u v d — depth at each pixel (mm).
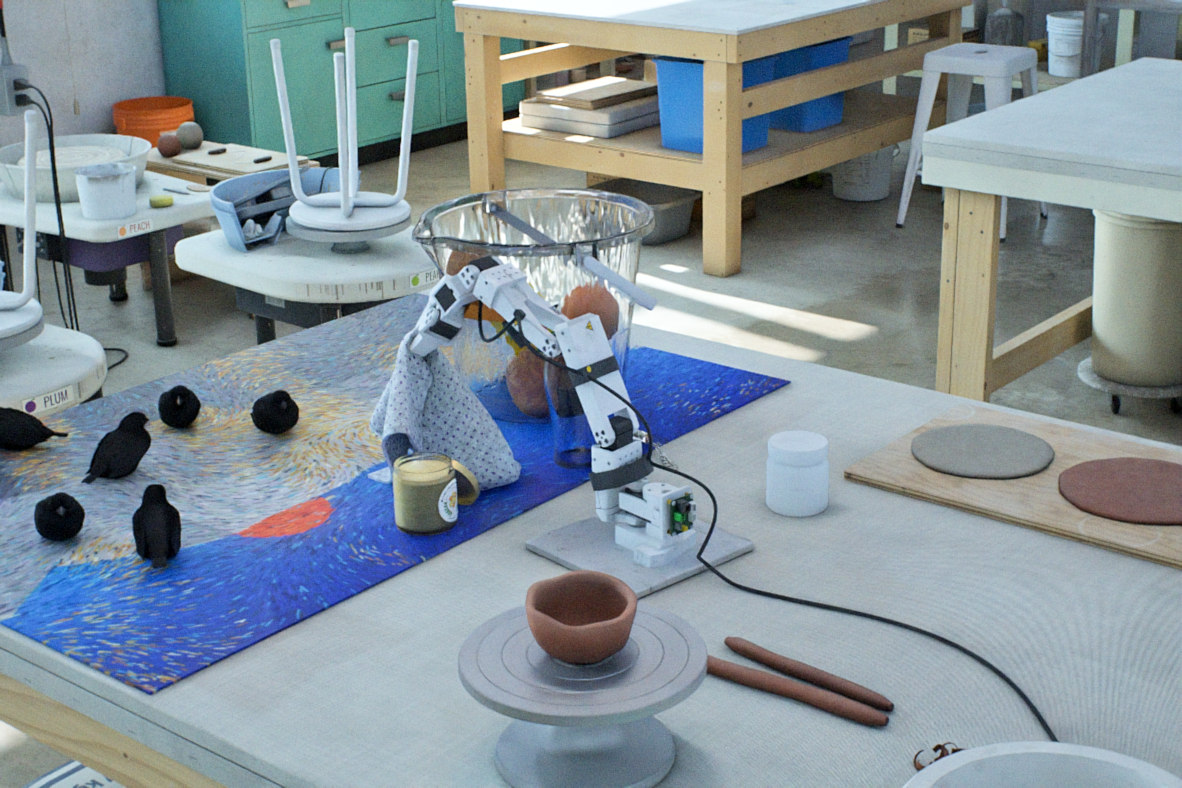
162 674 1795
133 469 2279
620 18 5891
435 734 1685
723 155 5779
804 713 1708
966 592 1941
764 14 5917
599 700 1528
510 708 1522
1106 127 4164
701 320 5489
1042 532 2082
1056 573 1981
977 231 4173
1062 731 1669
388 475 2252
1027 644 1829
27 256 3857
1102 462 2226
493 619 1671
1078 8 9465
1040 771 1487
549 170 7415
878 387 2550
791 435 2157
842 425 2413
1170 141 4013
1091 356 4749
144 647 1849
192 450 2360
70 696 1841
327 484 2245
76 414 2495
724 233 5861
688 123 6031
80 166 5207
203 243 4815
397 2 7432
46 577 2009
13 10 6640
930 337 5297
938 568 1998
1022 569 1991
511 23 6192
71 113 6920
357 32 7294
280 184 4922
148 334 5458
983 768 1479
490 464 2208
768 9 6021
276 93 7031
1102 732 1667
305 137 7192
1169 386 4611
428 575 2004
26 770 3151
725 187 5809
